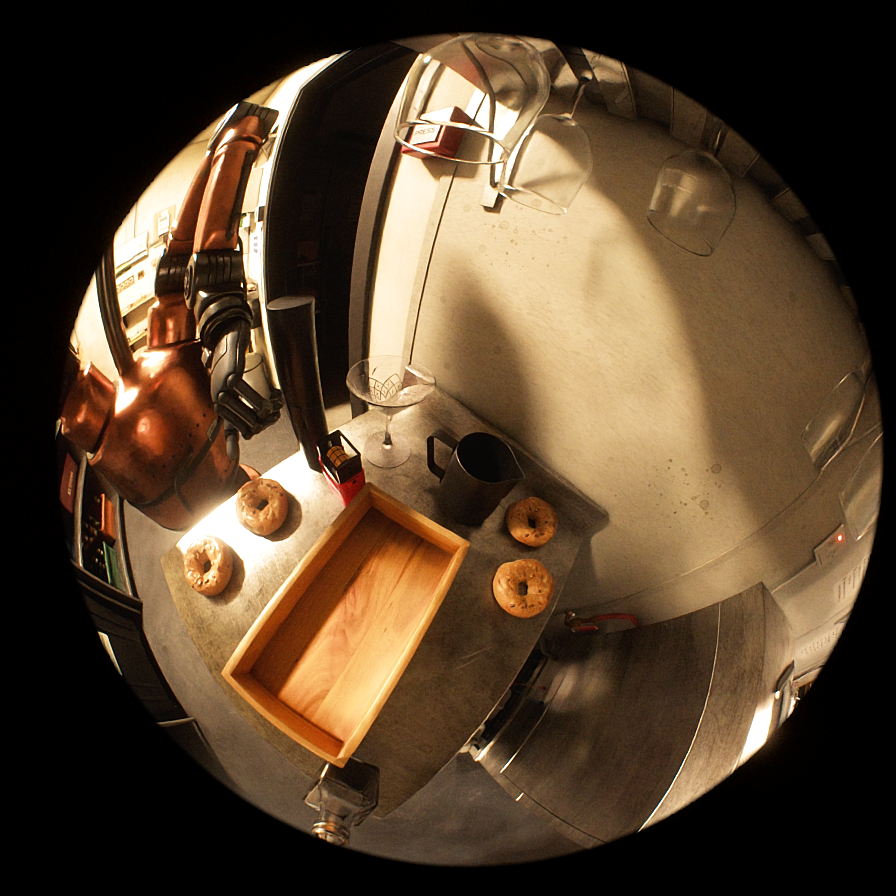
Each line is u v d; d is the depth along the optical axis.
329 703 0.133
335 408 1.589
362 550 0.267
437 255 0.300
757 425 0.155
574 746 0.216
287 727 0.076
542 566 0.303
